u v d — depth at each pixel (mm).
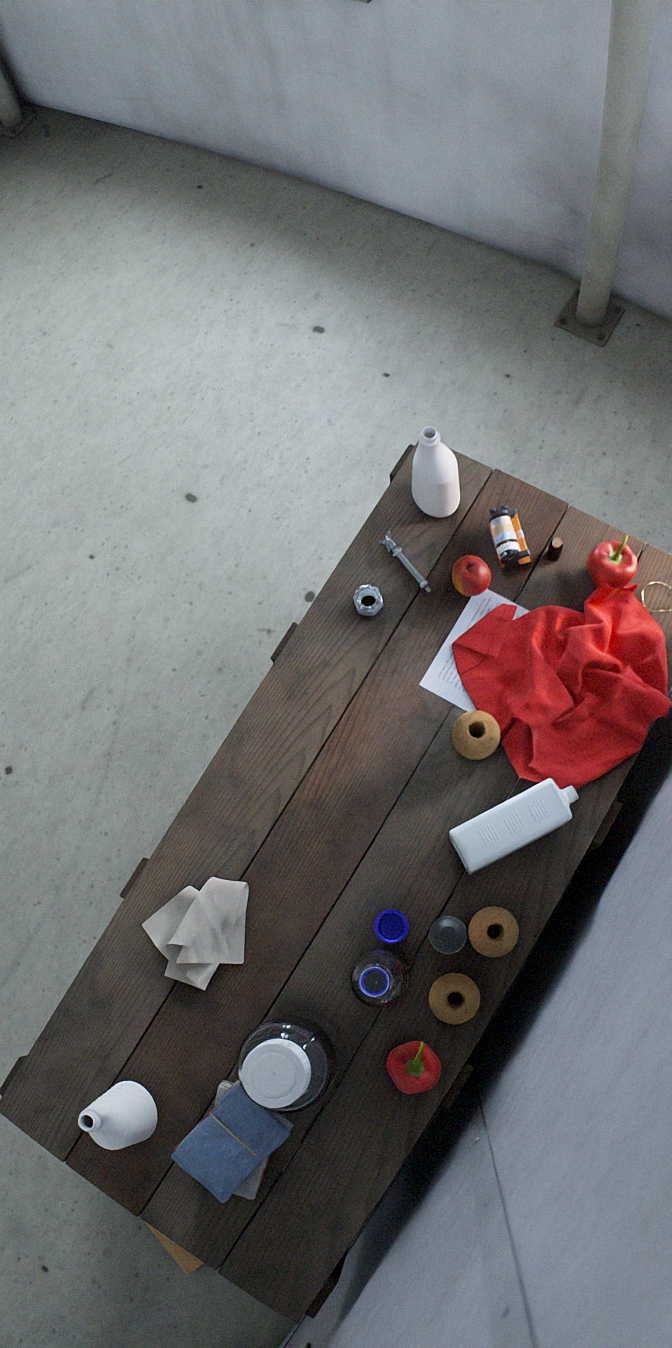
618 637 1466
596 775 1410
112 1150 1329
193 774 2182
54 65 2764
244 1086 1102
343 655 1532
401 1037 1338
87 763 2221
